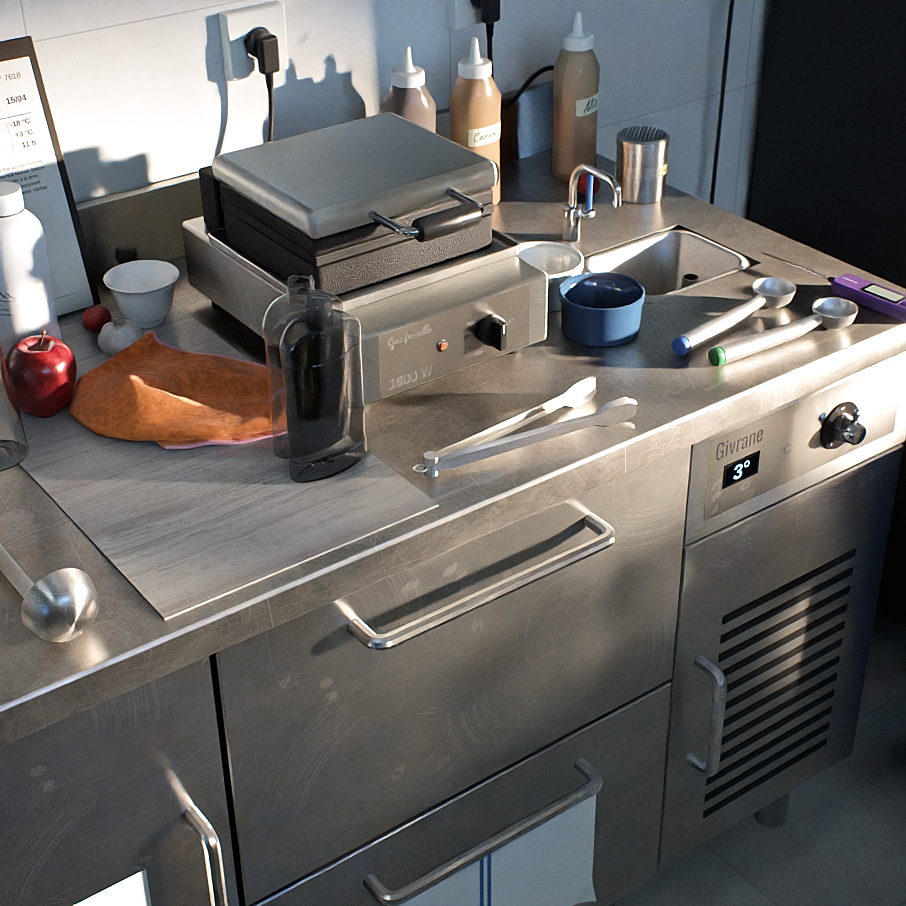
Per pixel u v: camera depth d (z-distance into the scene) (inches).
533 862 73.47
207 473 61.13
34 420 64.76
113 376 66.34
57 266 72.56
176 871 58.98
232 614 53.93
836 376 69.94
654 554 68.78
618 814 76.27
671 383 67.06
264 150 68.28
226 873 60.74
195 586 54.83
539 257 75.23
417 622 58.68
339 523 58.07
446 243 67.36
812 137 97.62
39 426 64.34
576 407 65.40
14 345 64.15
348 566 56.36
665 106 96.41
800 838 92.11
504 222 81.95
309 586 55.60
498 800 69.66
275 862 62.23
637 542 67.64
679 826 80.65
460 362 66.12
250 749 58.55
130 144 75.46
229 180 66.99
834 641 82.11
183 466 61.59
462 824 68.79
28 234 63.81
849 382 72.44
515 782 69.86
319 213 62.50
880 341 70.85
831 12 93.21
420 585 60.34
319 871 64.26
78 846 55.36
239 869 61.47
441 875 66.32
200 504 59.26
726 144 101.30
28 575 55.66
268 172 66.08
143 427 62.88
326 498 59.52
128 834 56.60
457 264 67.69
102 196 75.75
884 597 105.87
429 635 61.94
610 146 95.03
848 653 83.57
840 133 95.66
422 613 61.12
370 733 62.35
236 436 63.29
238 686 56.73
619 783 75.12
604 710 71.67
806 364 68.39
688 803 80.20
